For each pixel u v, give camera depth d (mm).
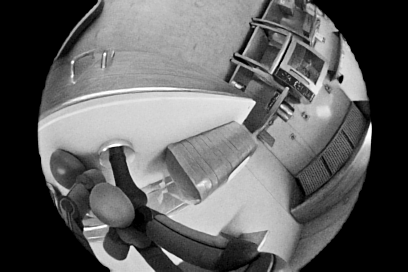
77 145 53
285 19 669
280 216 694
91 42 183
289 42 636
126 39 402
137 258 156
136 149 136
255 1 480
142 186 232
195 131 218
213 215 610
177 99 130
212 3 464
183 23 565
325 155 811
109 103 70
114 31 275
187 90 155
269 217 676
